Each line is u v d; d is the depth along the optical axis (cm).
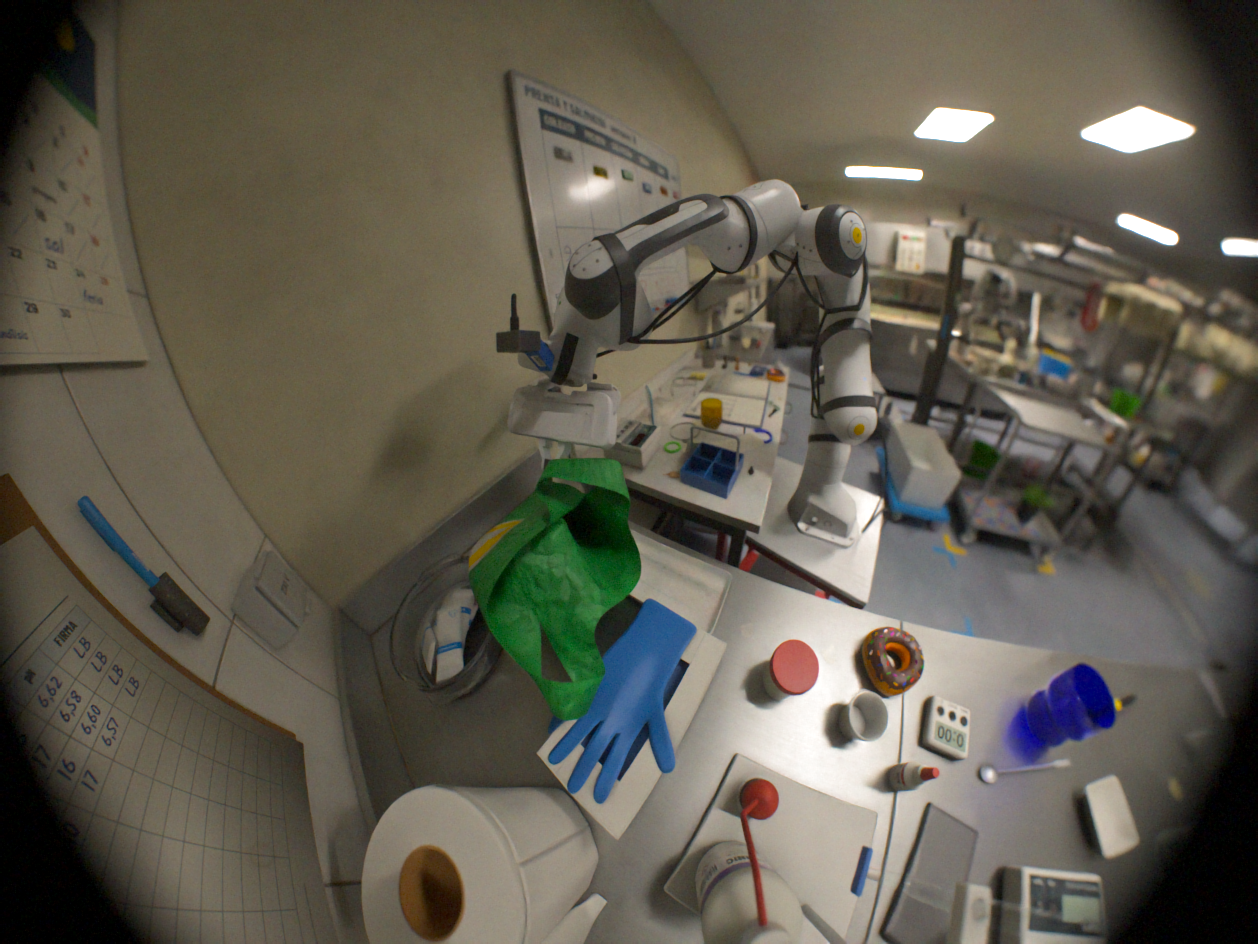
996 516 67.6
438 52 22.8
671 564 45.2
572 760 17.6
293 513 23.3
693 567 43.6
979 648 13.5
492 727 23.8
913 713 13.7
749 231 30.7
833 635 27.4
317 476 27.2
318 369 26.1
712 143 146.8
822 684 22.6
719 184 166.4
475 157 39.3
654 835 13.1
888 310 286.9
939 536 94.3
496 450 59.9
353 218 25.1
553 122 49.7
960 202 166.7
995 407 138.7
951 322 100.4
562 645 27.3
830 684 22.1
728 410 92.9
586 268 27.8
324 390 27.4
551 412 39.2
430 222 36.8
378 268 31.4
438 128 30.8
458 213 40.8
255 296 14.9
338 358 28.8
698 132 125.0
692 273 140.9
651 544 48.8
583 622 28.4
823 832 8.4
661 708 21.6
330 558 28.6
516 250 54.4
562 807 14.1
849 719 15.7
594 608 29.7
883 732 12.7
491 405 57.2
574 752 18.3
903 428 131.9
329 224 22.0
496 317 54.2
